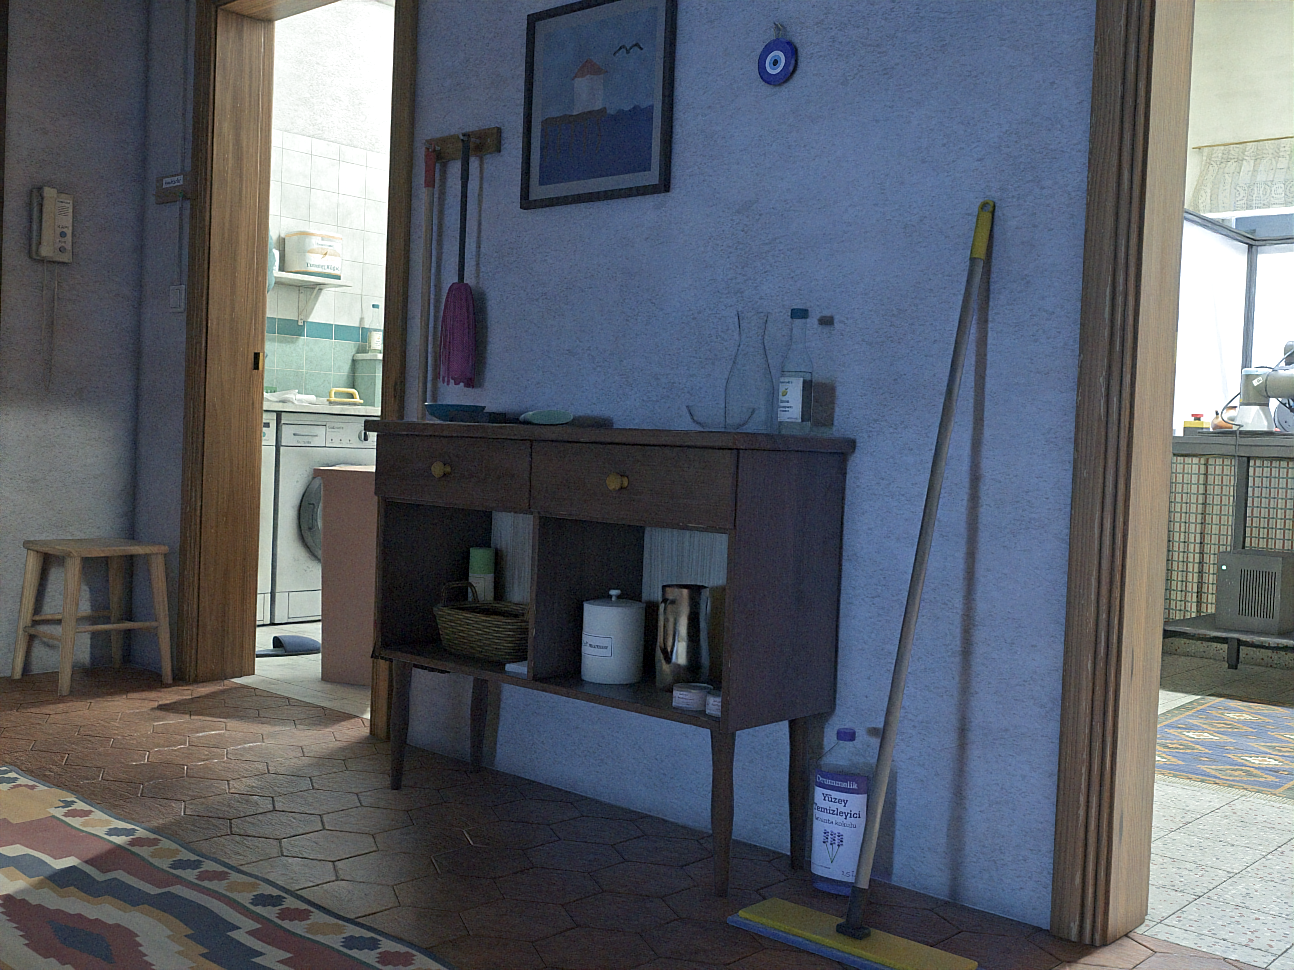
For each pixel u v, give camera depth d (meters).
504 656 2.821
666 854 2.602
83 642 4.277
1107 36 2.194
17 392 4.085
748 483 2.325
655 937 2.165
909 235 2.463
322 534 4.216
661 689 2.584
